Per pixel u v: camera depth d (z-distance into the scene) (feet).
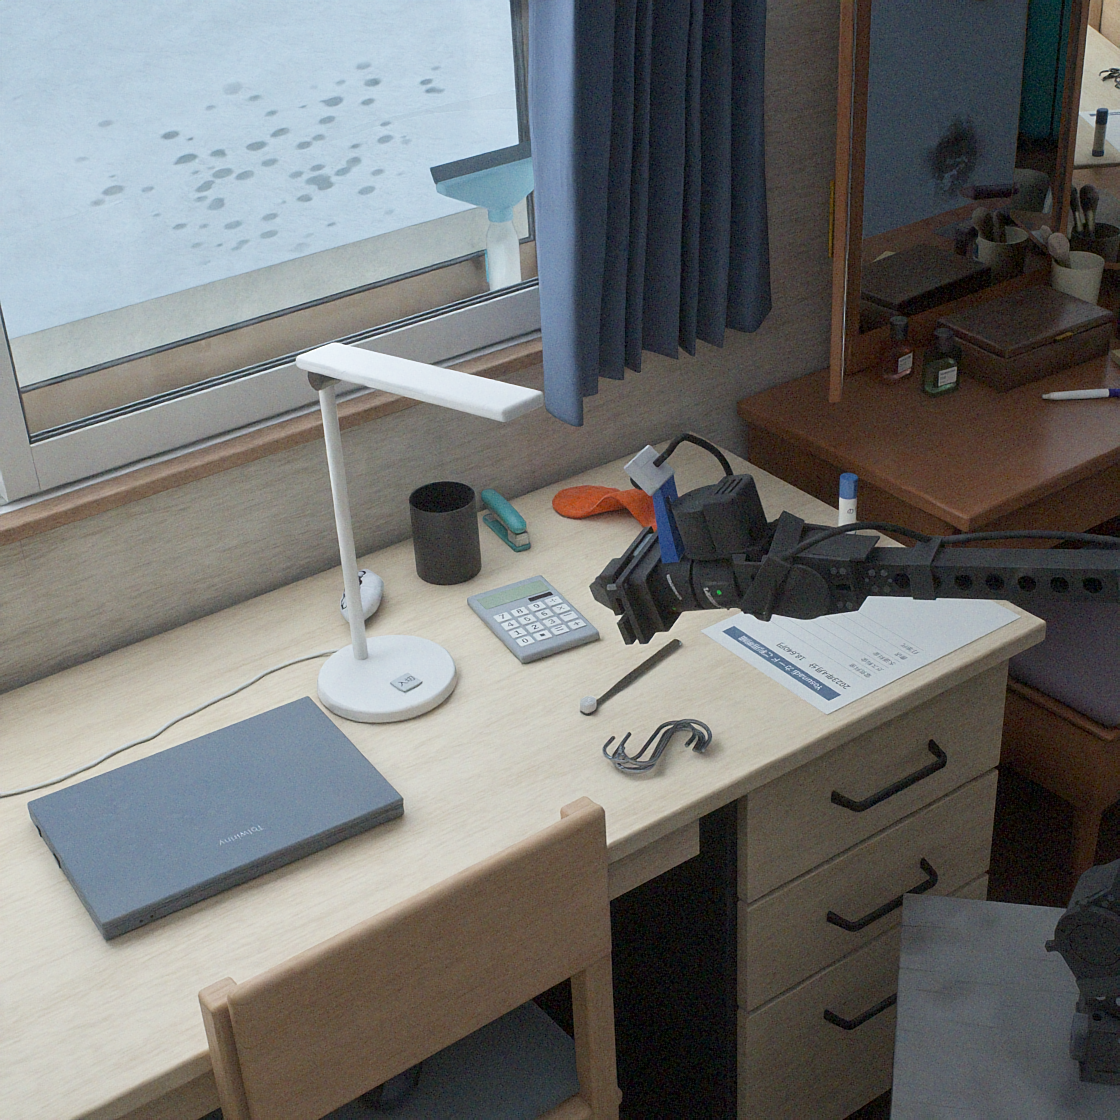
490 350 7.317
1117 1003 5.254
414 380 5.466
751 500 5.206
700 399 8.073
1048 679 7.861
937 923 6.014
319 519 7.088
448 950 5.067
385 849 5.637
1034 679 7.914
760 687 6.297
